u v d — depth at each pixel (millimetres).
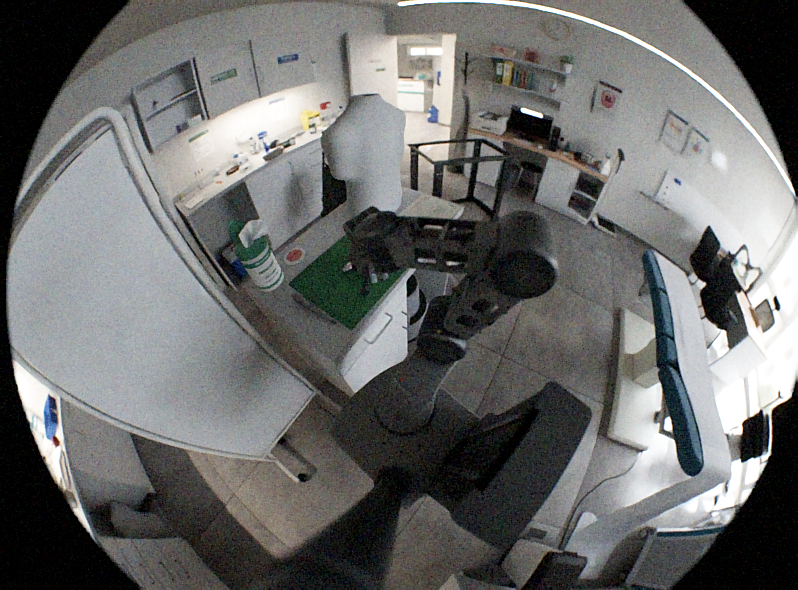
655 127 1350
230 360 623
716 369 1050
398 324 1083
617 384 1290
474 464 280
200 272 444
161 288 362
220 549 606
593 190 2340
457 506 190
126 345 291
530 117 2236
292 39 1253
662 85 915
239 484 976
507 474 208
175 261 378
